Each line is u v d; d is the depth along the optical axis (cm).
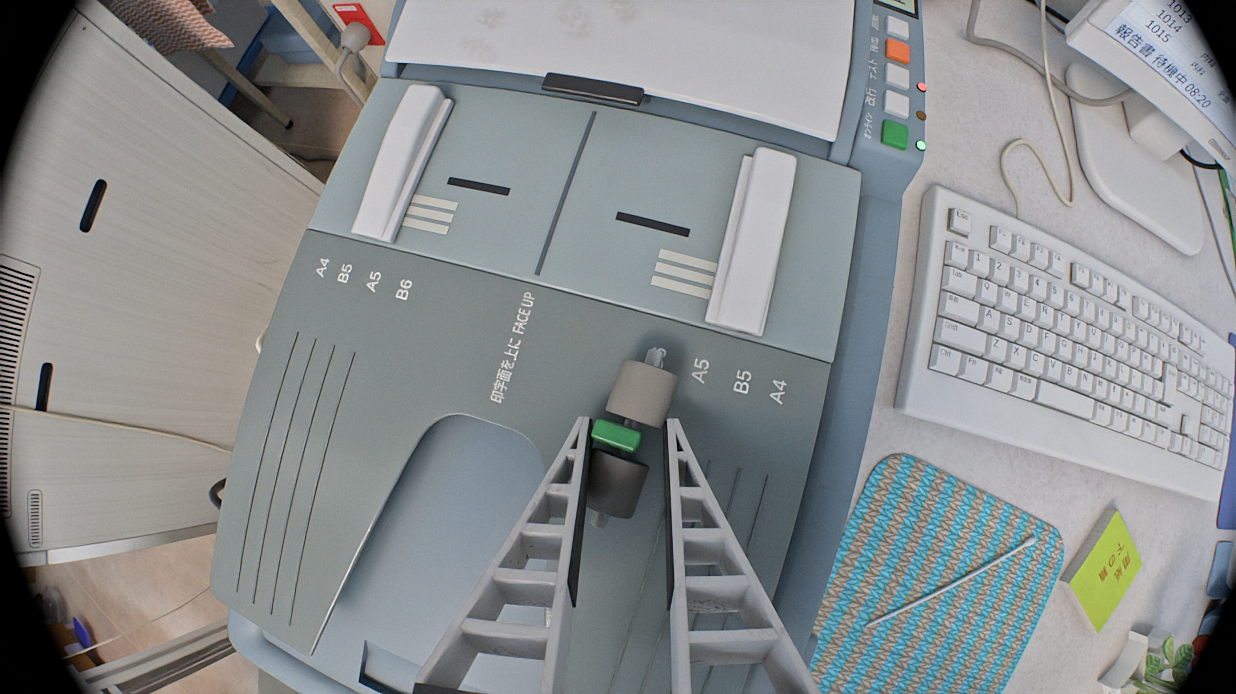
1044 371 26.0
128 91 45.4
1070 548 25.7
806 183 19.6
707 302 18.9
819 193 19.5
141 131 51.0
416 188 20.3
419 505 20.1
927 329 27.1
